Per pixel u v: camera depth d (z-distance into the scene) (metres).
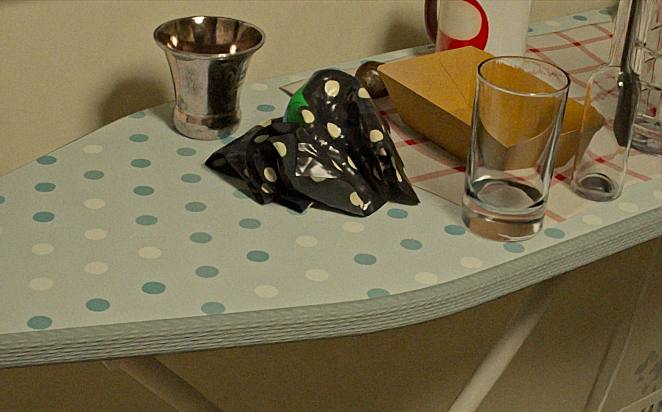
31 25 1.066
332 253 0.889
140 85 1.160
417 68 1.087
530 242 0.922
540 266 0.909
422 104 1.028
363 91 0.954
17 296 0.813
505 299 1.631
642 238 0.974
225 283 0.845
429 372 1.599
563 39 1.292
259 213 0.932
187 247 0.882
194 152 1.011
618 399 1.914
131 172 0.974
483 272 0.882
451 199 0.969
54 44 1.088
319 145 0.912
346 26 1.280
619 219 0.962
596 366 1.834
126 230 0.897
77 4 1.085
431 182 0.992
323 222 0.927
